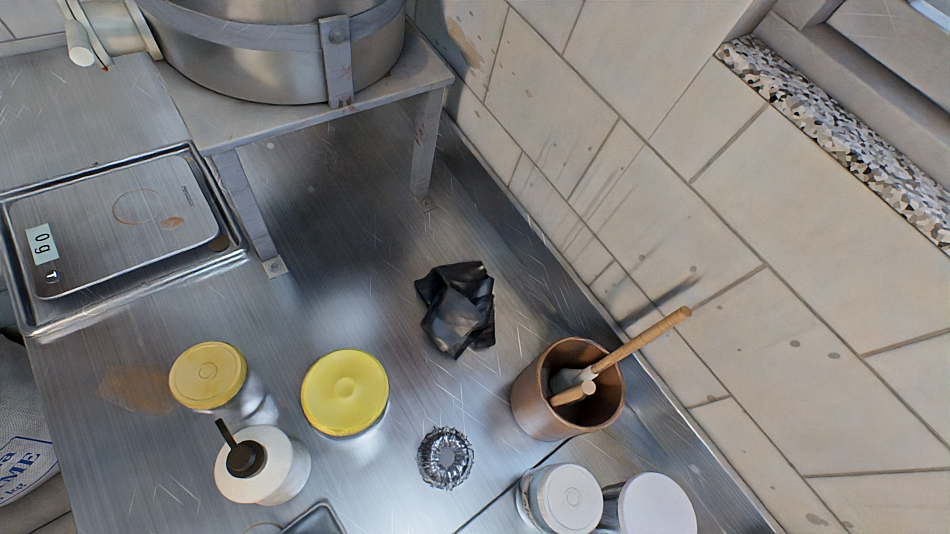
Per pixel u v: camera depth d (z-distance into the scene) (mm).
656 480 483
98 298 558
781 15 339
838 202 321
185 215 618
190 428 512
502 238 731
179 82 446
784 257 370
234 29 374
